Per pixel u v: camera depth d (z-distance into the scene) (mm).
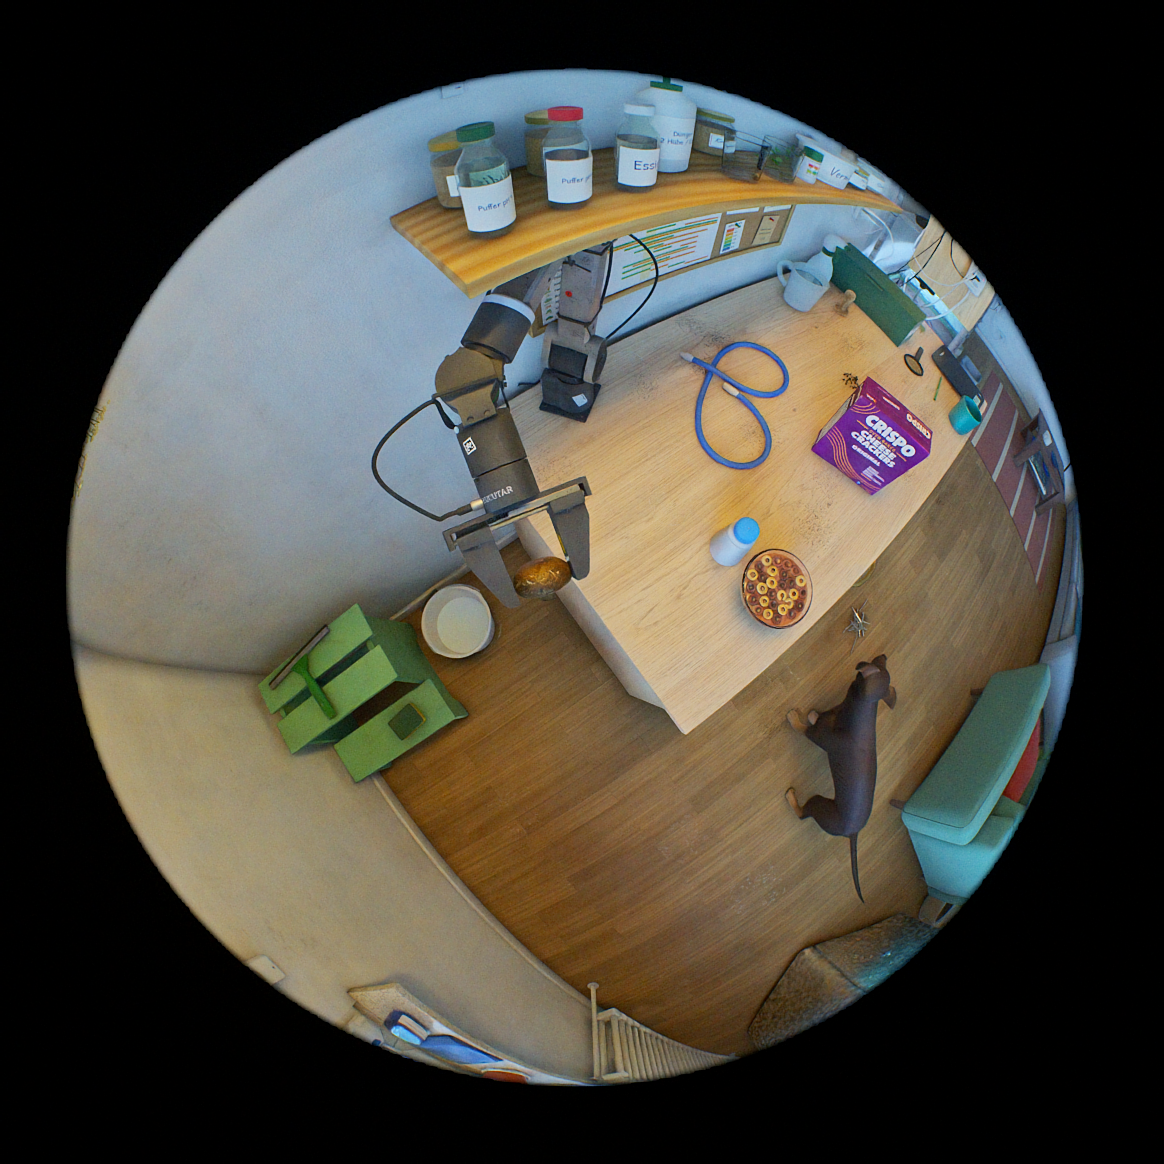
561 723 1403
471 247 314
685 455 776
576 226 319
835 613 1463
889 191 561
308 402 511
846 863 1253
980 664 1397
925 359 853
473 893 1272
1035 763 774
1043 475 1447
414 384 632
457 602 1393
